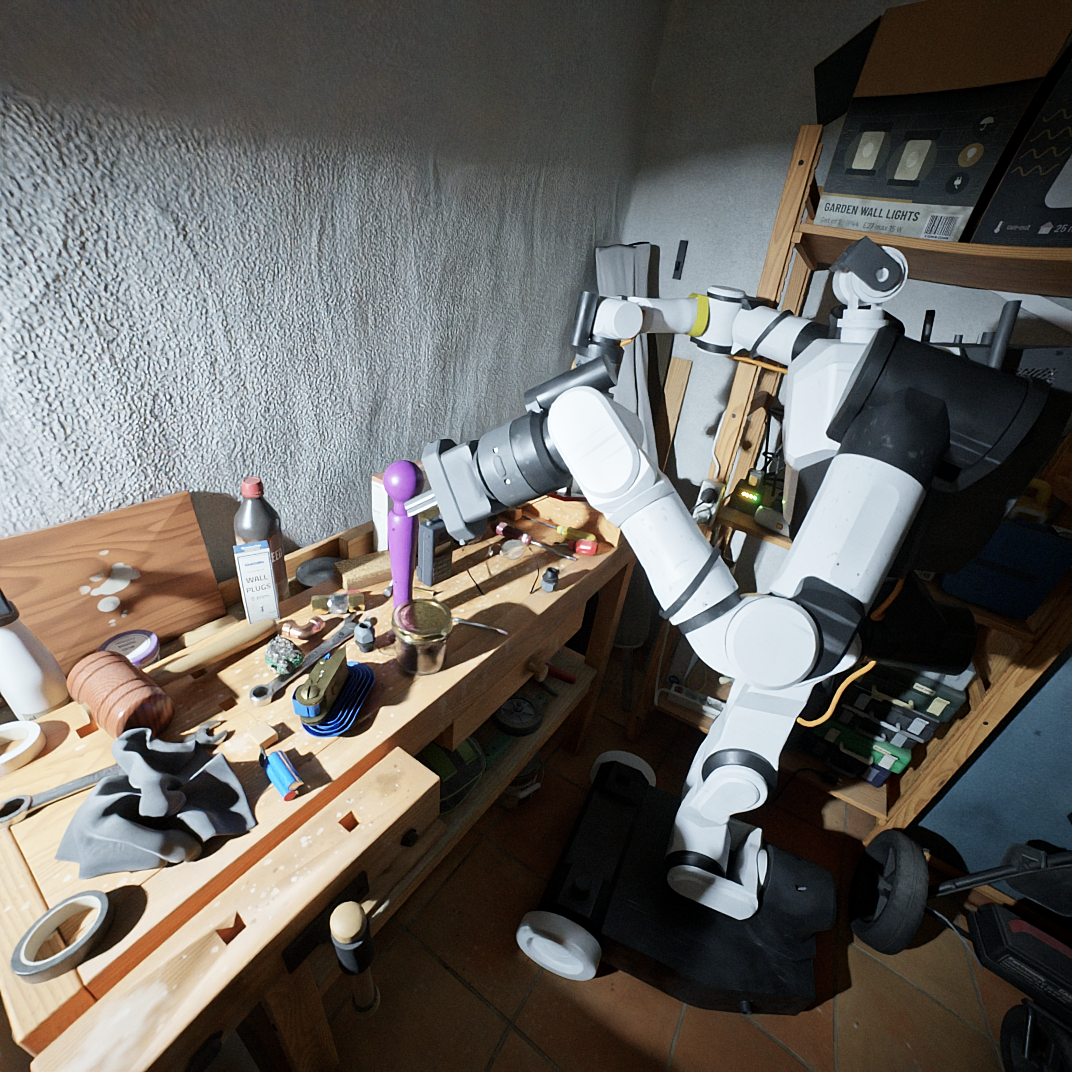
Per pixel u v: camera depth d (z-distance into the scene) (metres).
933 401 0.392
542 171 1.177
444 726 0.735
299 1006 0.661
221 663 0.666
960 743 1.126
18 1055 0.417
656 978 1.002
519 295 1.303
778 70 1.255
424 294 1.027
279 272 0.747
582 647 2.086
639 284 1.549
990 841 1.276
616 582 1.323
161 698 0.531
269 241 0.712
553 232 1.315
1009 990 1.145
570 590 0.983
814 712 1.388
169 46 0.540
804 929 0.969
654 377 1.715
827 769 1.436
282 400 0.845
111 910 0.385
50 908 0.390
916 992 1.106
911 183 0.893
